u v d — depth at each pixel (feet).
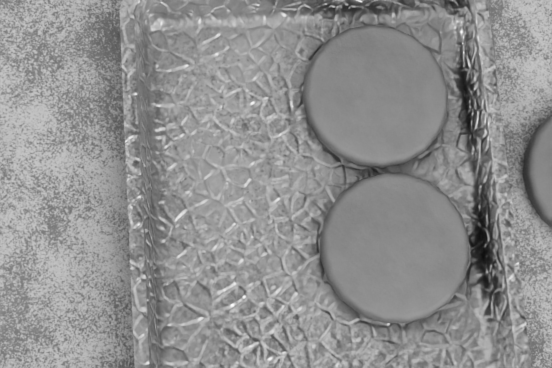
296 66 2.233
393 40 2.208
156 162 2.153
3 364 2.058
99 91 2.194
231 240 2.141
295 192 2.174
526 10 2.318
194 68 2.213
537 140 2.204
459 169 2.215
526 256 2.198
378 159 2.151
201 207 2.150
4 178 2.137
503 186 2.123
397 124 2.167
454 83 2.252
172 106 2.191
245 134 2.192
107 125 2.180
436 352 2.128
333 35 2.256
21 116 2.168
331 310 2.128
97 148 2.168
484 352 2.132
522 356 2.052
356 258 2.099
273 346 2.102
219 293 2.116
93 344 2.082
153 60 2.203
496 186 2.123
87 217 2.135
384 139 2.158
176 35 2.225
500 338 2.101
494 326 2.121
